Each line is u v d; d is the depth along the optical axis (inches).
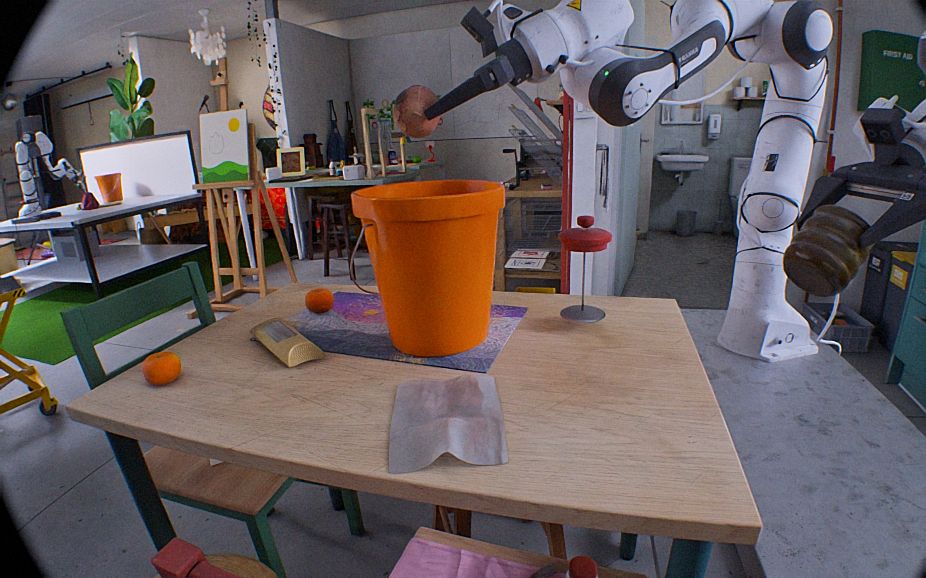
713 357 38.40
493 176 210.93
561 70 29.19
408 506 56.14
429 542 29.85
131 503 55.65
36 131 182.25
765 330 36.94
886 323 87.06
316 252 189.23
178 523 52.87
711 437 21.52
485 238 28.85
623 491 18.60
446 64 199.28
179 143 162.54
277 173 158.54
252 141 118.68
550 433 22.57
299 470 21.30
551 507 18.25
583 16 24.94
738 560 45.49
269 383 28.33
